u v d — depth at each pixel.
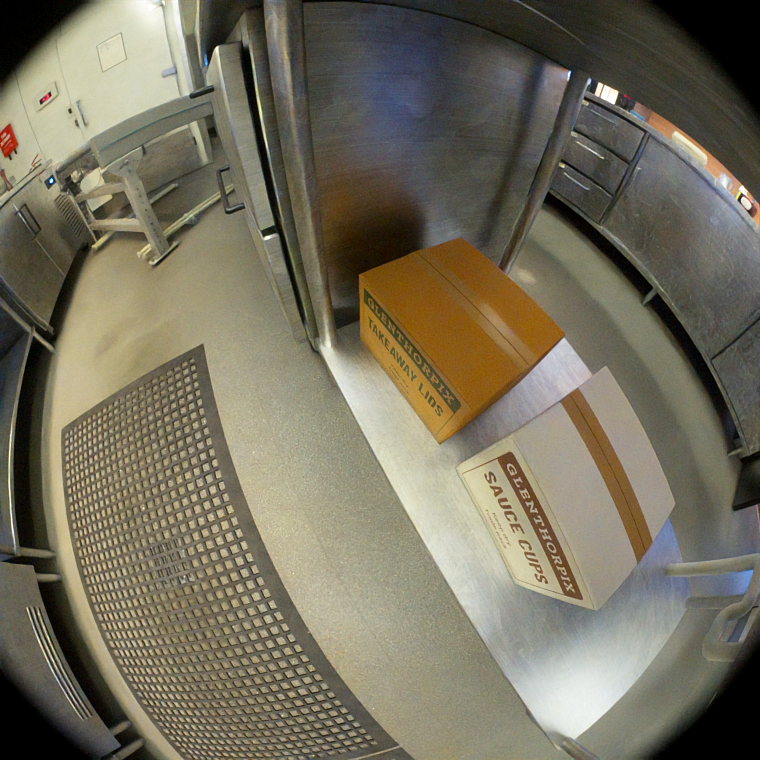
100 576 0.484
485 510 0.439
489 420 0.559
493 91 0.291
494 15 0.106
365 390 0.586
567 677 0.268
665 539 0.390
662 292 0.930
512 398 0.583
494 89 0.287
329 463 0.732
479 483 0.429
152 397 0.793
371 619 0.541
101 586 0.464
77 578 0.449
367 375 0.602
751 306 0.397
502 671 0.310
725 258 0.472
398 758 0.277
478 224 0.608
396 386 0.586
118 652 0.350
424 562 0.614
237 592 0.550
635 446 0.287
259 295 1.004
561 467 0.280
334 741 0.319
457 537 0.453
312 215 0.335
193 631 0.468
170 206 1.459
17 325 0.630
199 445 0.736
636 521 0.237
